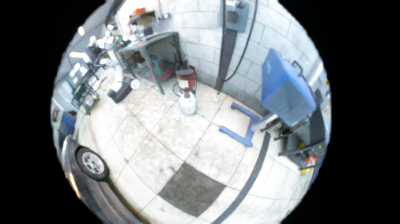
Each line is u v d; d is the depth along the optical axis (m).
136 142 0.973
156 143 0.968
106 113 1.247
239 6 0.178
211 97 1.252
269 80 0.280
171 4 0.397
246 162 0.785
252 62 0.635
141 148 0.935
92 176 0.300
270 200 0.362
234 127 1.013
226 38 0.591
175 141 0.975
